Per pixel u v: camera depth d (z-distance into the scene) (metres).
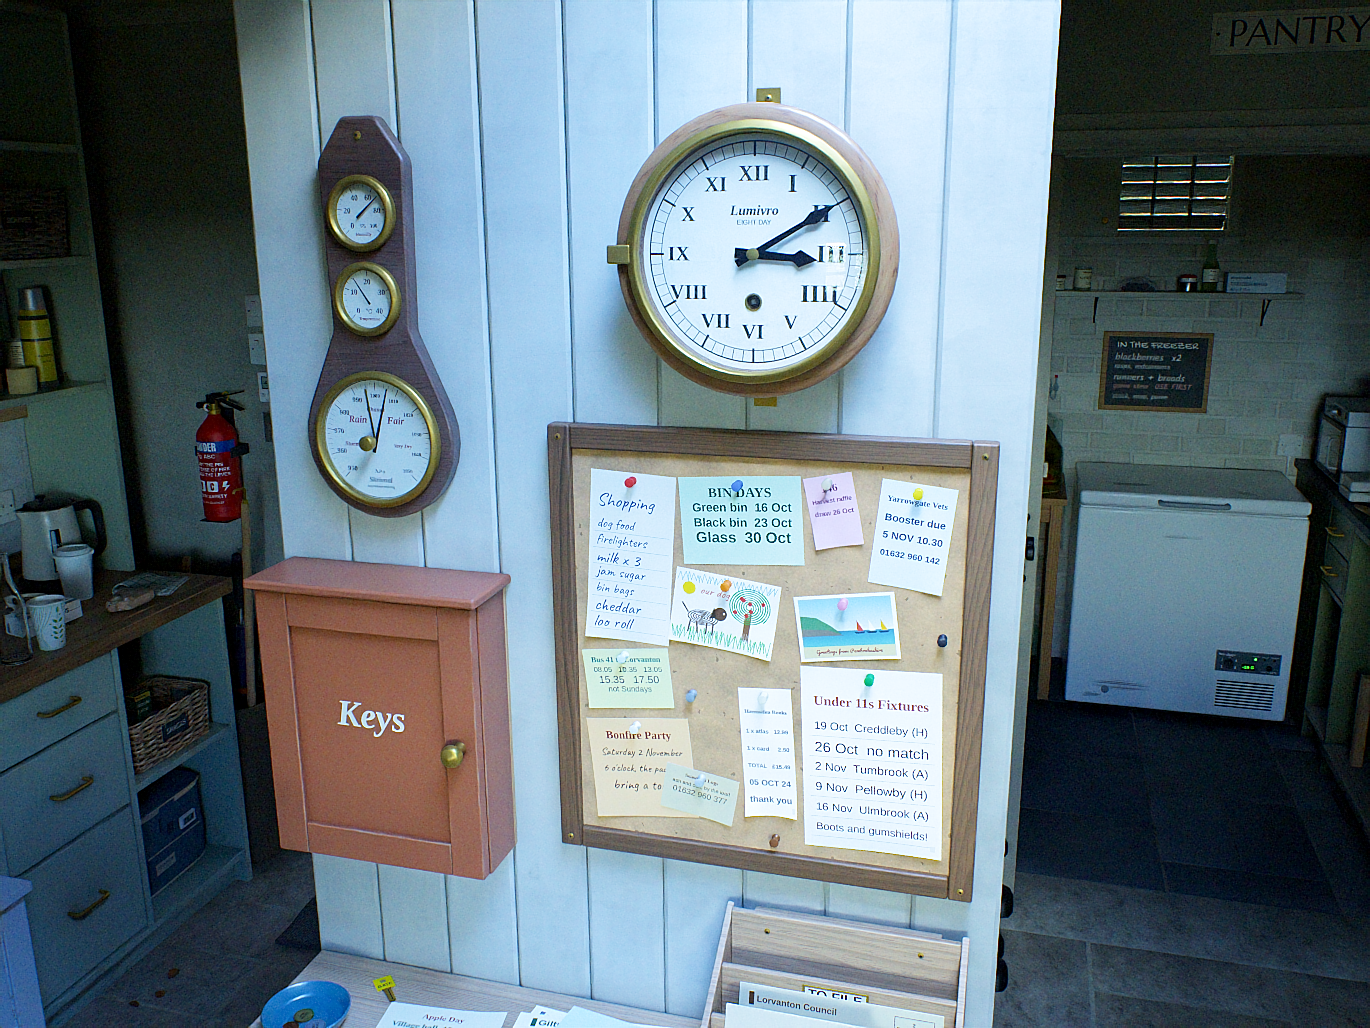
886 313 1.157
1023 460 1.154
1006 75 1.076
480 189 1.245
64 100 2.900
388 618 1.293
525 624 1.353
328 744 1.365
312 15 1.249
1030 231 1.102
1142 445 4.666
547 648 1.353
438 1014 1.423
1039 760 4.041
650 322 1.140
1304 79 2.454
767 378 1.121
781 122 1.064
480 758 1.311
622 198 1.203
